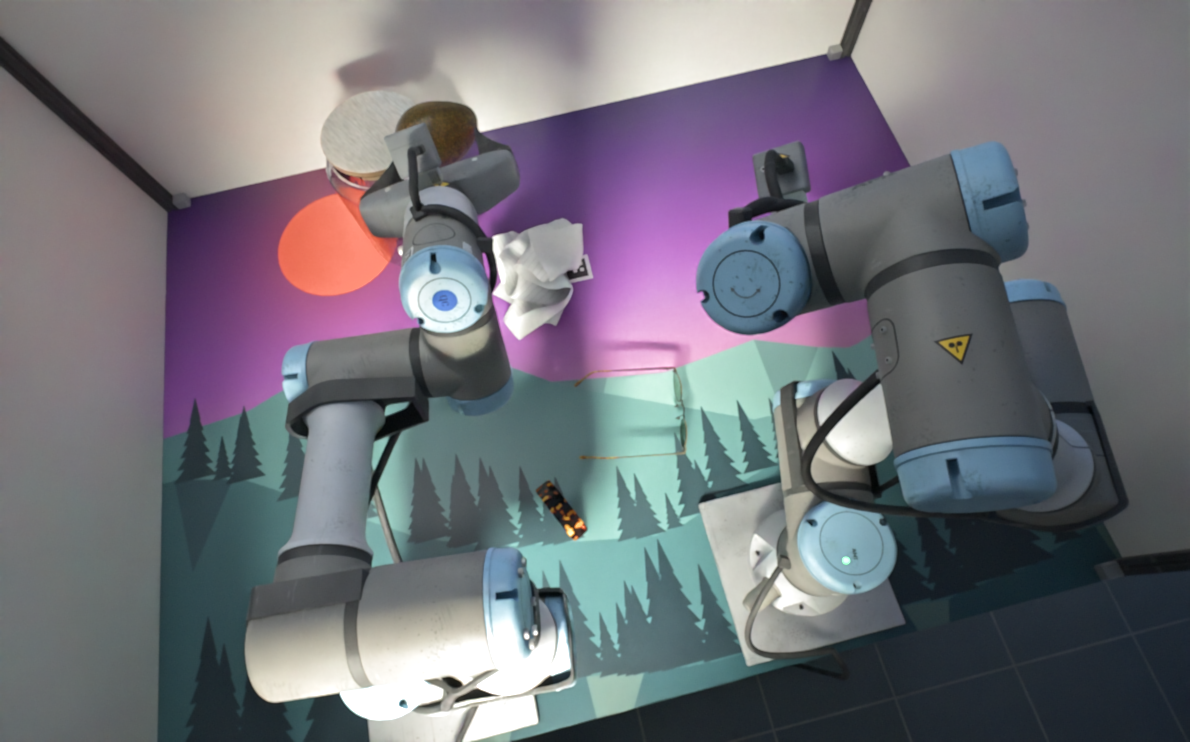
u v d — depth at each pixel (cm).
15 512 65.1
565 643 59.2
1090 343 75.3
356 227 102.5
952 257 29.9
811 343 91.1
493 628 38.2
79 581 70.8
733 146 104.8
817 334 91.6
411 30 88.5
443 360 50.7
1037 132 75.5
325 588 39.6
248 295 98.8
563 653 58.9
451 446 88.1
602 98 108.3
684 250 97.9
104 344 83.6
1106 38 64.2
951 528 80.8
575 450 87.0
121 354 86.3
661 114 108.1
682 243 98.4
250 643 38.3
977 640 152.3
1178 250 62.2
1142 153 63.4
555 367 91.7
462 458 87.4
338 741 75.3
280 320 96.9
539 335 93.7
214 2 78.7
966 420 27.2
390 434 53.7
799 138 104.8
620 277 96.7
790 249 33.3
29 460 68.2
